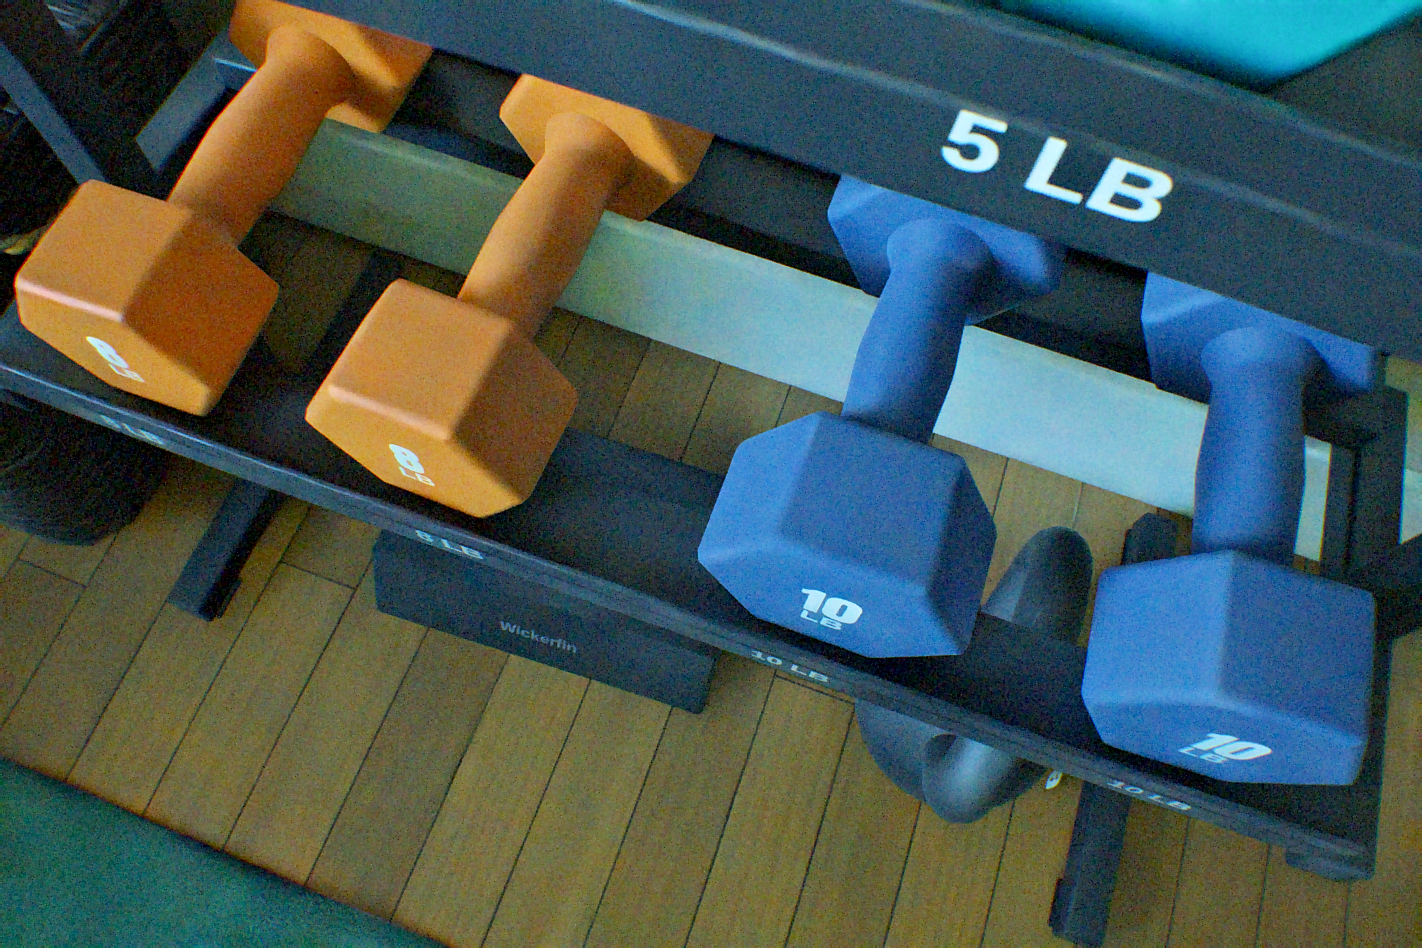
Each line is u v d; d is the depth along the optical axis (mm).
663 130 399
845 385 738
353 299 742
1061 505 740
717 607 384
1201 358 404
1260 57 118
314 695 653
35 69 387
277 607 675
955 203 138
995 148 127
